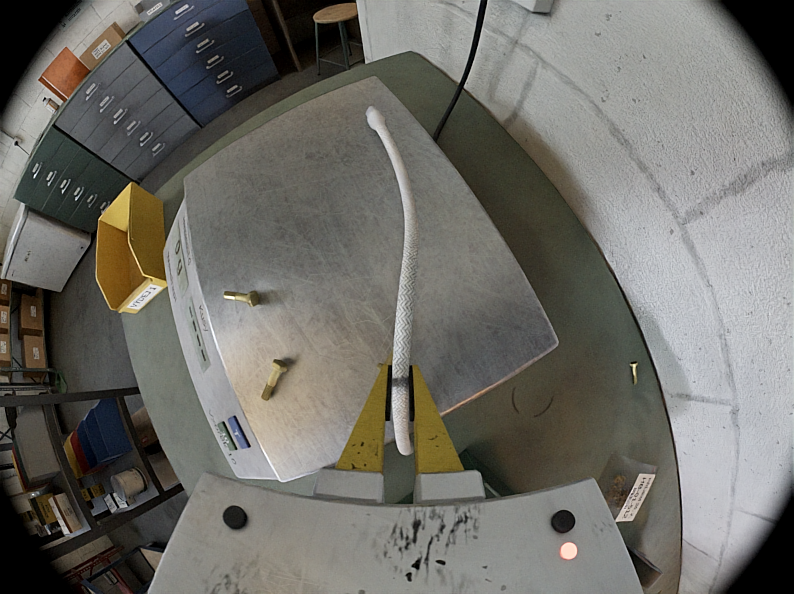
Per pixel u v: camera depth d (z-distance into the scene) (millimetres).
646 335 251
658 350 235
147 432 807
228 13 733
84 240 1206
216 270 169
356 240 168
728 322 122
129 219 220
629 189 191
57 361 1158
